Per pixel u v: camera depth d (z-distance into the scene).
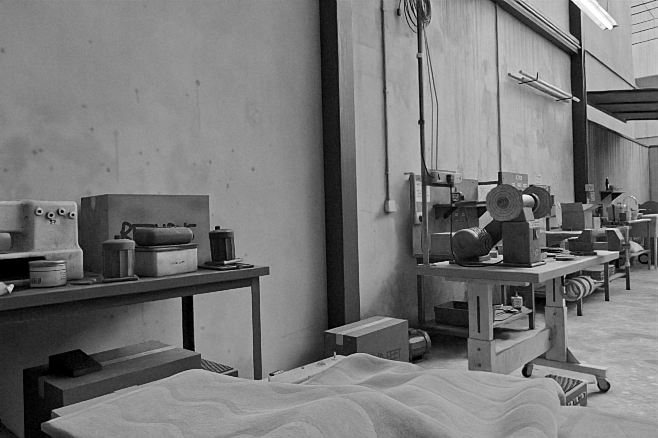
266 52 2.803
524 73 5.134
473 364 2.155
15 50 1.886
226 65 2.600
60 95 2.000
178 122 2.387
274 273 2.811
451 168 4.322
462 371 1.309
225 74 2.594
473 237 2.183
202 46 2.495
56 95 1.989
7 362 1.845
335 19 3.035
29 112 1.917
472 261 2.220
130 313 2.193
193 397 0.963
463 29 4.540
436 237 3.595
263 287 2.750
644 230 8.160
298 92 2.981
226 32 2.604
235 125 2.634
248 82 2.704
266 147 2.788
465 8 4.578
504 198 1.999
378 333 2.815
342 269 3.030
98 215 1.876
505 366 2.377
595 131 7.623
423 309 3.706
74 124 2.037
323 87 3.114
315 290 3.051
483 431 0.965
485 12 4.885
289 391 0.952
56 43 1.993
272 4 2.844
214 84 2.542
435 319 3.700
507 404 1.075
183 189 2.399
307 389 0.945
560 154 6.418
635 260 9.418
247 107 2.695
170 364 1.795
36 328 1.918
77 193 2.040
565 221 5.272
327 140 3.098
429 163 4.057
